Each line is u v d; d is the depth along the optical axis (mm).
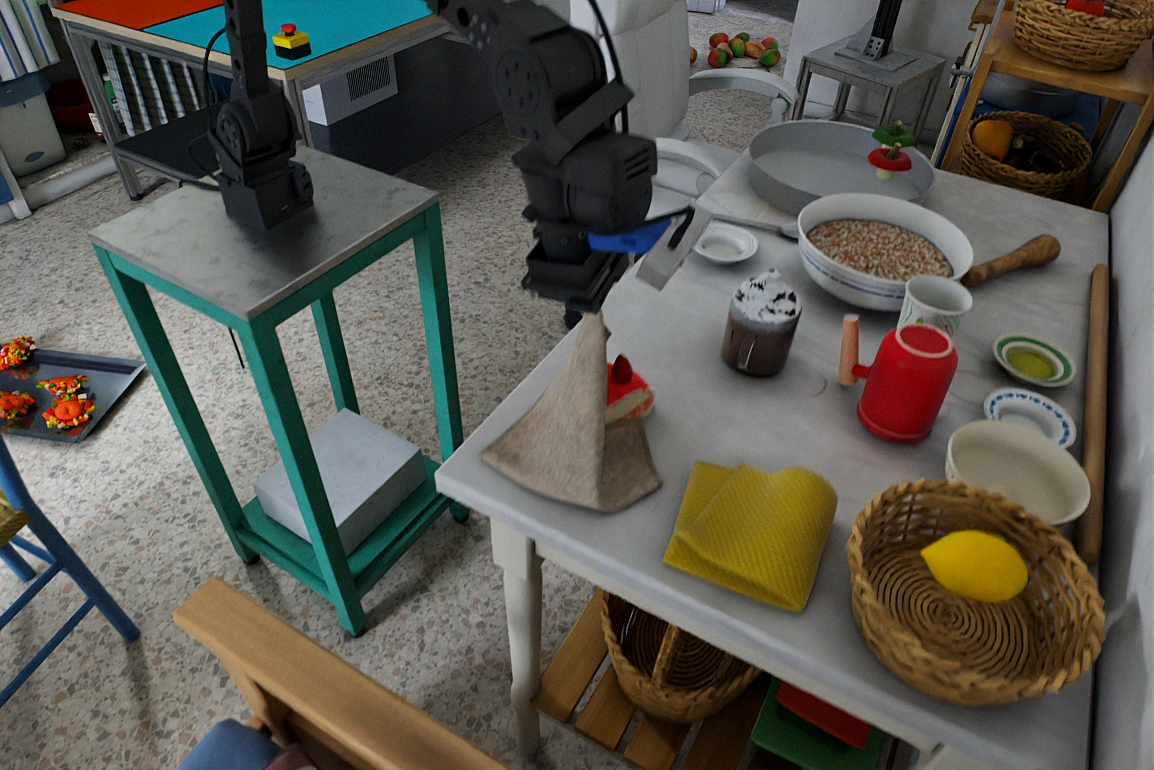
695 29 4561
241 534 1506
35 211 2704
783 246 1152
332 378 1640
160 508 1713
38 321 2217
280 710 1029
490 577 1610
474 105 2952
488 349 2185
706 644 1239
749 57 4186
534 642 1045
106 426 1902
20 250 2505
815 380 918
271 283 974
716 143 3309
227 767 913
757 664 778
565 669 1198
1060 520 687
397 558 1507
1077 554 723
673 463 808
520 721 1234
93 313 2254
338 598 1388
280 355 1008
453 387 1441
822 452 828
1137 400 820
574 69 572
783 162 1369
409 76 3172
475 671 1449
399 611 1541
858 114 3462
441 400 1450
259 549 1492
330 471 1493
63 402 1878
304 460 1135
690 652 1219
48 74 3063
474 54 3403
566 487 744
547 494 757
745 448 828
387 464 1512
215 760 919
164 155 2556
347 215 1111
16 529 1150
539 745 1347
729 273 1090
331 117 2769
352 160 2560
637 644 1228
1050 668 608
